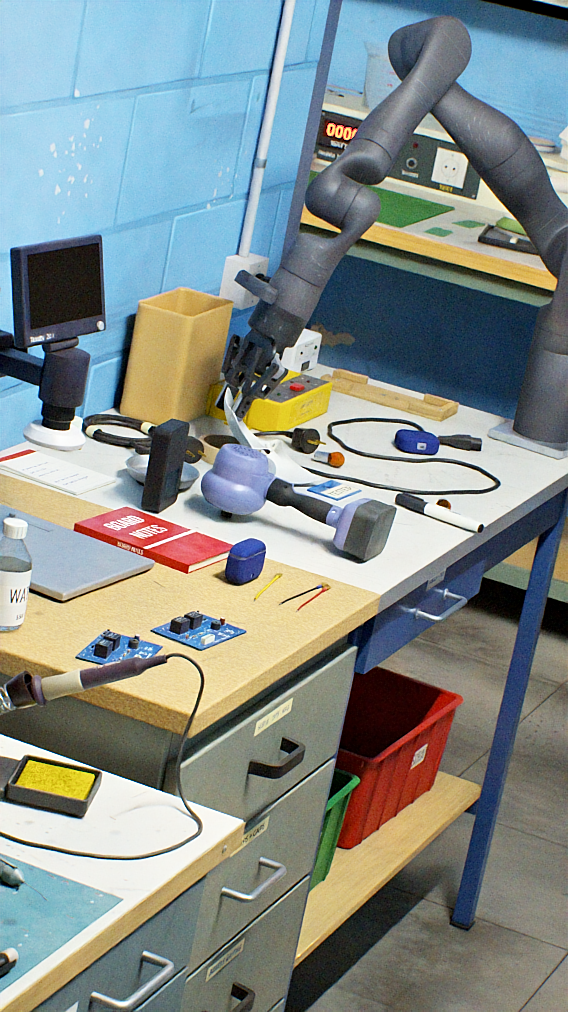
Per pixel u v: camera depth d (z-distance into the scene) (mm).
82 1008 2551
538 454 4152
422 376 6364
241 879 3207
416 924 4470
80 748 2938
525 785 5127
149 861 2693
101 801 2808
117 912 2574
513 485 3963
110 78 3643
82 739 2934
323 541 3545
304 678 3226
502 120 3994
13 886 2581
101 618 3091
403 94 3834
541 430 4167
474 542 3711
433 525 3702
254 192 4187
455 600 3707
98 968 2559
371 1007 4163
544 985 4342
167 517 3520
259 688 3032
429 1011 4185
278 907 3375
